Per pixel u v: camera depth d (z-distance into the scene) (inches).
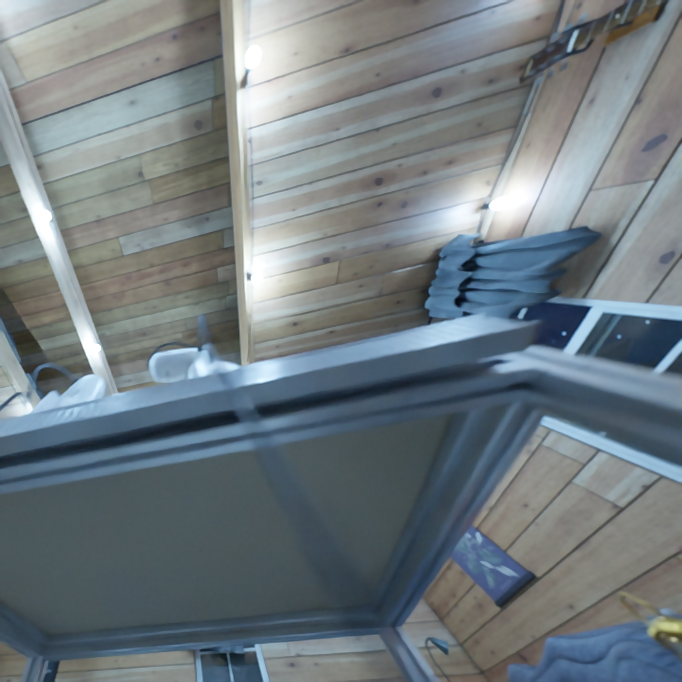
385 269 51.36
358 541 17.22
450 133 40.98
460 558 64.00
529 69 35.24
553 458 43.85
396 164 42.95
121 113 59.38
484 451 10.73
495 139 41.35
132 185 69.03
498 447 10.49
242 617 23.99
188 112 59.91
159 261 83.38
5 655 90.51
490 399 9.25
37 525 16.21
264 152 42.16
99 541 17.19
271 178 43.89
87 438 10.93
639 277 32.64
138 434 11.44
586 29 29.54
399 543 17.06
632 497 36.50
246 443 10.36
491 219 45.81
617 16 27.52
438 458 12.90
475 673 64.76
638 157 31.14
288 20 35.09
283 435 10.14
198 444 10.82
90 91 55.96
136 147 63.66
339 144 41.64
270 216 46.71
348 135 41.10
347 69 37.41
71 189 68.80
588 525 41.29
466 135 41.11
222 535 16.83
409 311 55.73
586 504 41.06
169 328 101.94
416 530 15.44
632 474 36.11
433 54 36.67
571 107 35.17
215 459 13.14
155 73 55.06
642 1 26.04
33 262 81.36
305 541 17.22
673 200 29.58
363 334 58.43
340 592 2.92
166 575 19.73
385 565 18.95
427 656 68.88
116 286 88.47
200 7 46.66
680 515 33.05
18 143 47.35
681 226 29.42
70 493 14.55
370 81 38.03
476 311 44.79
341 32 35.62
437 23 35.21
